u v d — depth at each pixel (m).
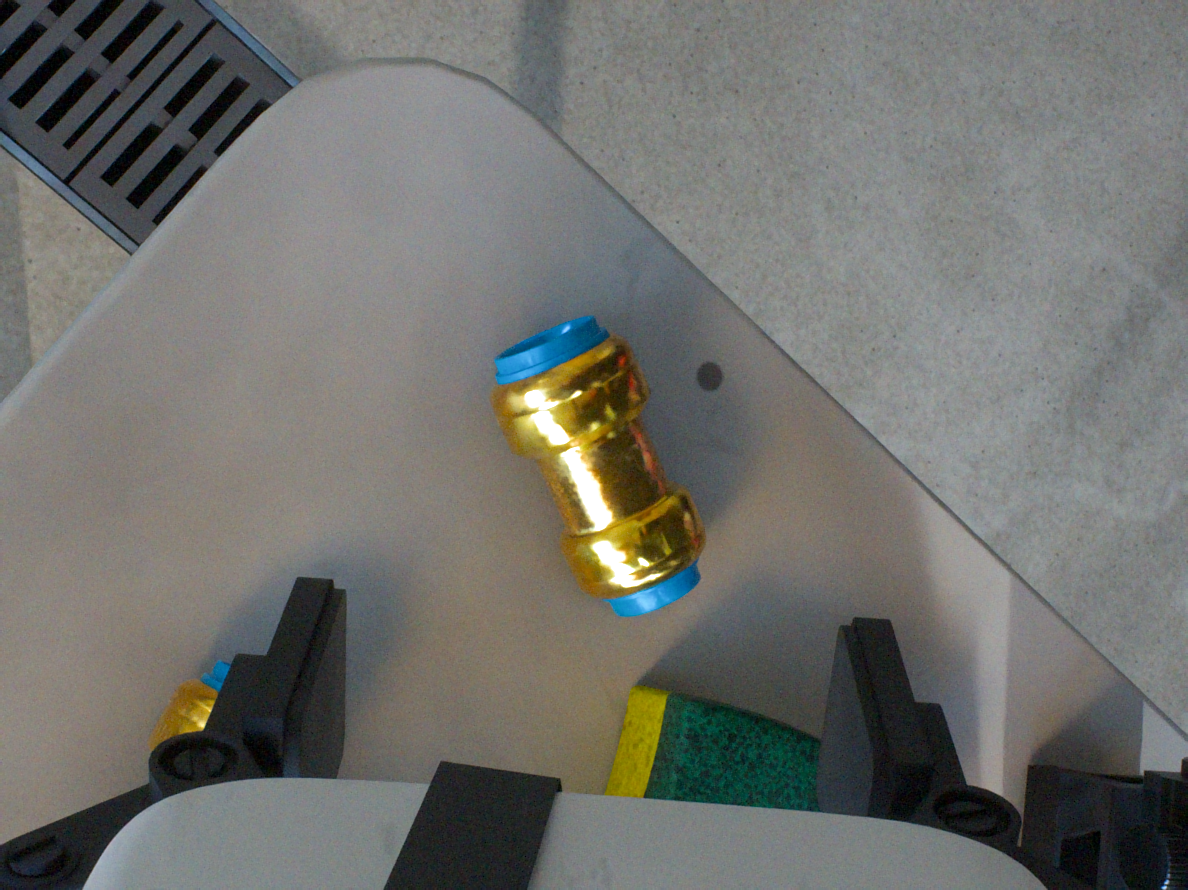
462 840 0.162
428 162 0.324
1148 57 1.347
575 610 0.334
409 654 0.320
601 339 0.311
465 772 0.174
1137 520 1.331
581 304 0.337
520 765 0.329
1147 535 1.335
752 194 1.197
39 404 0.294
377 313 0.319
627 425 0.312
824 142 1.222
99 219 1.015
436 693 0.322
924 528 0.368
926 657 0.368
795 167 1.212
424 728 0.321
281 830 0.165
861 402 1.230
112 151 1.019
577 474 0.311
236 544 0.308
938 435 1.257
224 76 1.048
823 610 0.358
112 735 0.298
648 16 1.167
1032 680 0.379
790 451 0.355
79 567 0.296
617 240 0.340
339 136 0.317
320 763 0.226
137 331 0.301
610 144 1.153
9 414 0.293
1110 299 1.326
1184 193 1.359
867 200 1.236
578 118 1.144
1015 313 1.288
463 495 0.326
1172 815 0.333
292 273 0.313
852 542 0.361
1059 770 0.369
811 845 0.168
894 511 0.365
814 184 1.218
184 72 1.038
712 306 0.349
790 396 0.356
